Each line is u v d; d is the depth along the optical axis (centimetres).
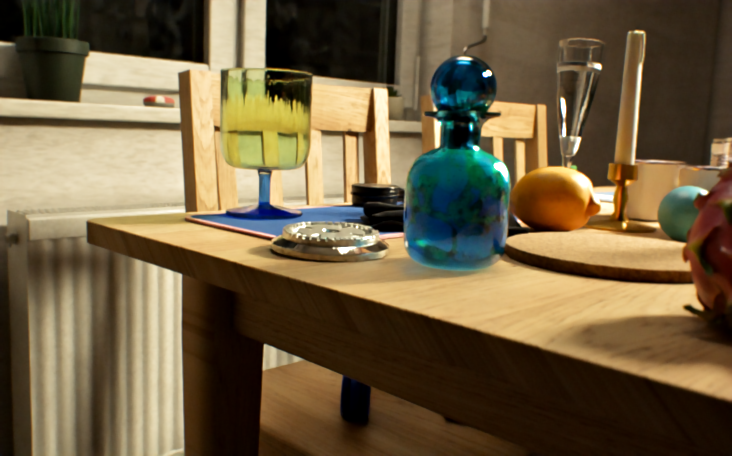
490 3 211.1
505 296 44.7
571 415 44.8
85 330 126.4
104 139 137.8
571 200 72.8
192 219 72.9
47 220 119.0
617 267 51.4
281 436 87.8
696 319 40.7
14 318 124.3
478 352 36.9
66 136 132.5
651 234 77.7
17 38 126.8
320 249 54.4
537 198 73.9
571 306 42.7
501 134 155.5
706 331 38.2
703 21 343.8
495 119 153.6
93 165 136.9
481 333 36.7
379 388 57.2
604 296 45.8
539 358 34.2
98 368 129.1
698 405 29.0
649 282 51.0
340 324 44.5
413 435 89.4
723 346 35.5
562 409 45.2
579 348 34.2
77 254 123.6
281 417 93.4
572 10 255.8
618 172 80.5
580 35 262.1
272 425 90.8
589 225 81.3
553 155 259.3
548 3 244.0
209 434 73.1
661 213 71.3
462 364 37.7
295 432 88.9
